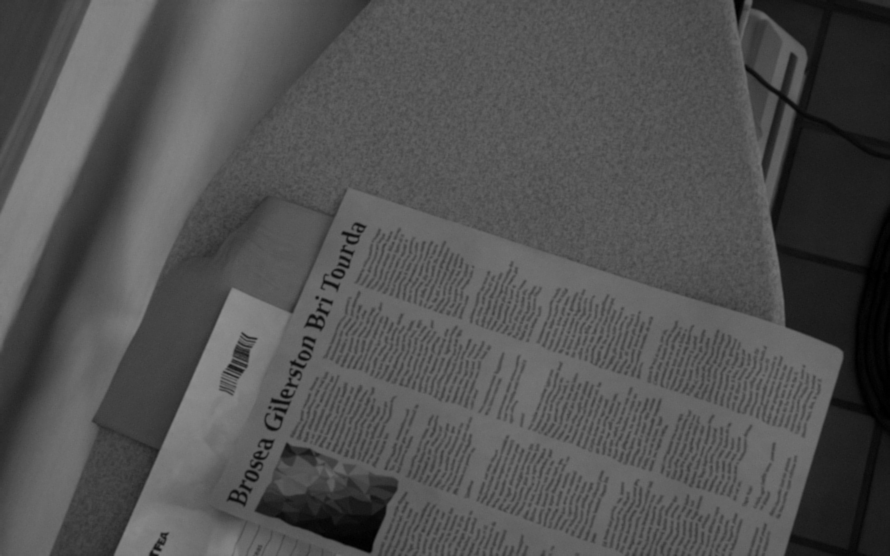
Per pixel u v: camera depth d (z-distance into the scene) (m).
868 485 1.983
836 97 2.158
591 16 1.186
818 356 1.096
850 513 1.972
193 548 1.054
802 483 1.072
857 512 1.972
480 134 1.154
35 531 1.282
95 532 1.059
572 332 1.102
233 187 1.140
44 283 1.161
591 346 1.098
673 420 1.080
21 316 1.136
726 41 1.179
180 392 1.087
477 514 1.059
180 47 1.308
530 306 1.108
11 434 1.178
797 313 2.057
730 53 1.176
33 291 1.145
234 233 1.119
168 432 1.070
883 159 2.128
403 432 1.077
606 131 1.155
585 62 1.173
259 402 1.084
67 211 1.166
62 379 1.248
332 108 1.161
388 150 1.150
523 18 1.185
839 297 2.064
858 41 2.186
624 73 1.170
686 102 1.162
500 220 1.132
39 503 1.274
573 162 1.147
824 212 2.103
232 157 1.150
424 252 1.122
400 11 1.187
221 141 1.484
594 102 1.162
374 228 1.128
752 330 1.098
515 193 1.139
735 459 1.072
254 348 1.096
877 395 2.016
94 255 1.243
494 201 1.137
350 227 1.128
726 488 1.065
